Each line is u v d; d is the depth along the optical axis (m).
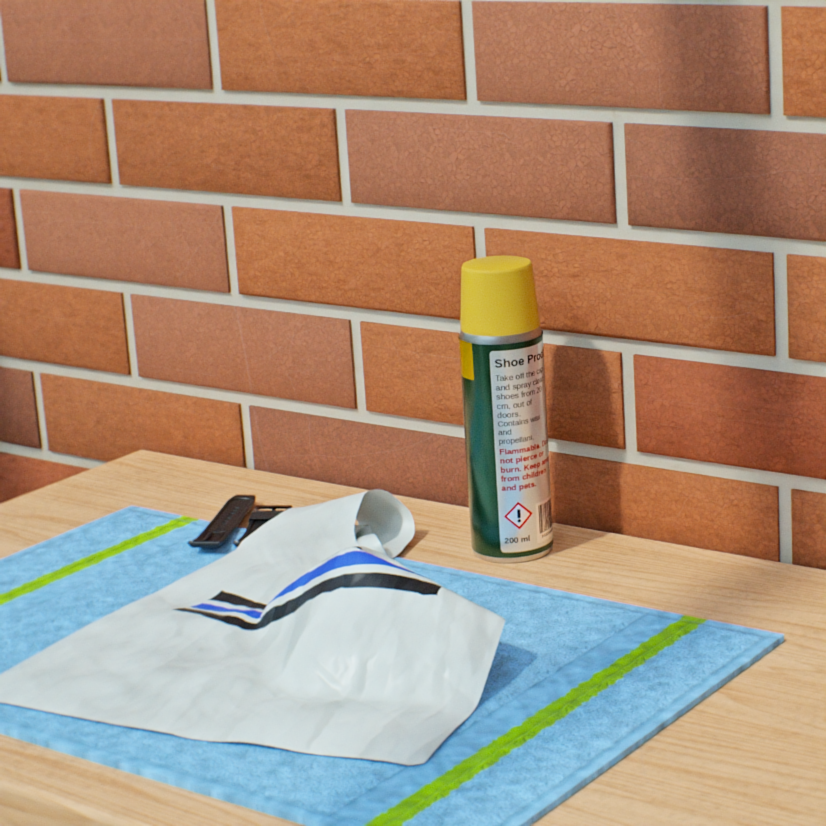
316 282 1.498
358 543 1.352
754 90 1.265
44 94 1.613
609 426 1.387
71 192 1.623
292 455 1.554
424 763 1.064
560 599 1.274
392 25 1.404
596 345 1.383
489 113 1.384
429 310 1.447
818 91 1.242
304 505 1.481
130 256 1.597
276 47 1.465
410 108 1.420
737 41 1.263
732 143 1.283
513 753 1.071
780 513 1.336
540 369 1.330
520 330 1.313
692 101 1.291
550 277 1.384
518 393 1.321
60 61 1.587
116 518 1.459
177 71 1.524
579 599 1.273
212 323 1.566
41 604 1.304
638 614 1.245
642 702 1.124
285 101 1.479
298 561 1.329
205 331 1.572
